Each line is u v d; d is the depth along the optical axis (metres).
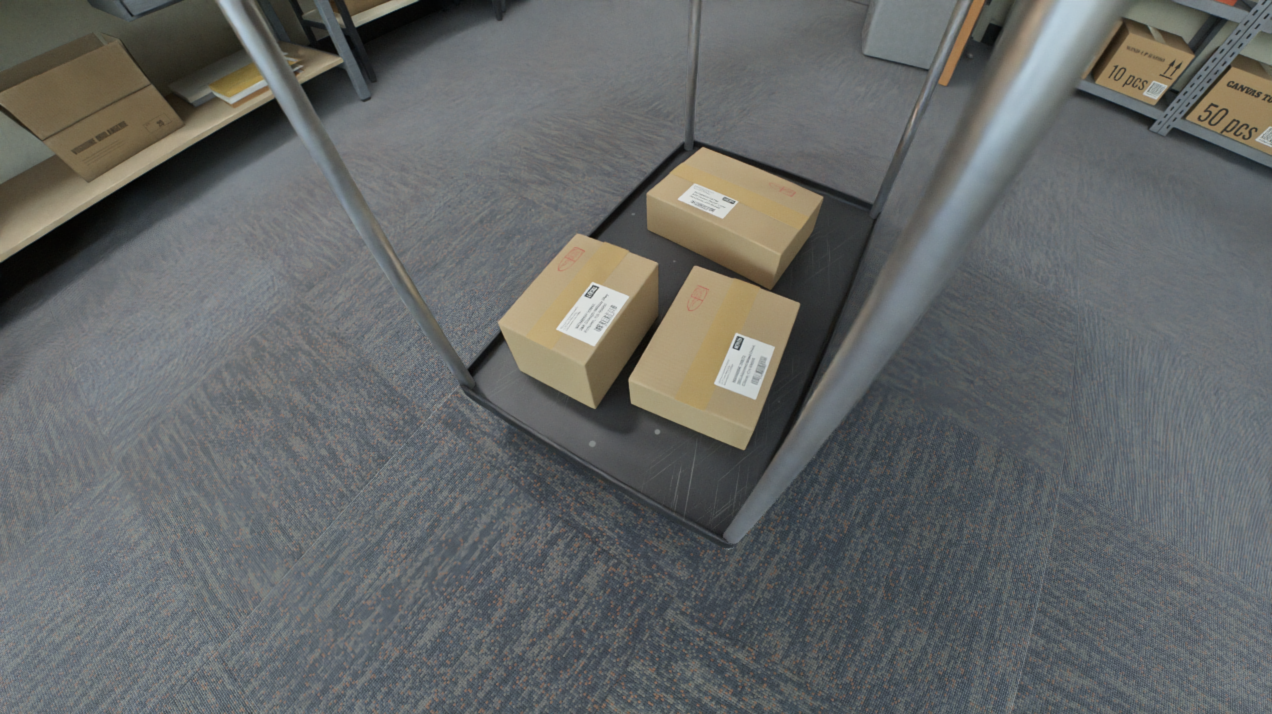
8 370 0.961
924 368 0.973
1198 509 0.765
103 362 0.979
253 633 0.661
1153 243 1.244
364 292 1.100
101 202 1.406
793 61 1.845
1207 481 0.798
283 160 1.483
